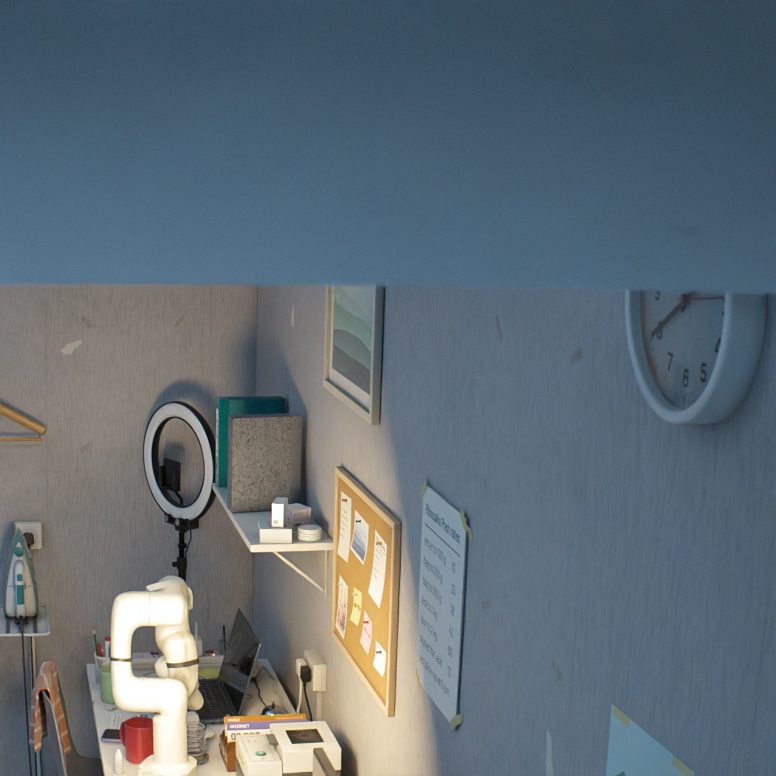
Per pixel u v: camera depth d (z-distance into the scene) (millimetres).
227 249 755
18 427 4565
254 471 3843
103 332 4587
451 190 779
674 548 1726
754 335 1505
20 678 4686
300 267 765
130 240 742
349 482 3342
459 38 767
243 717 3620
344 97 757
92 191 733
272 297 4412
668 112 802
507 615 2325
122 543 4703
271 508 3875
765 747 1490
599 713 1946
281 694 4051
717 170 815
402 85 764
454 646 2585
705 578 1643
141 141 735
